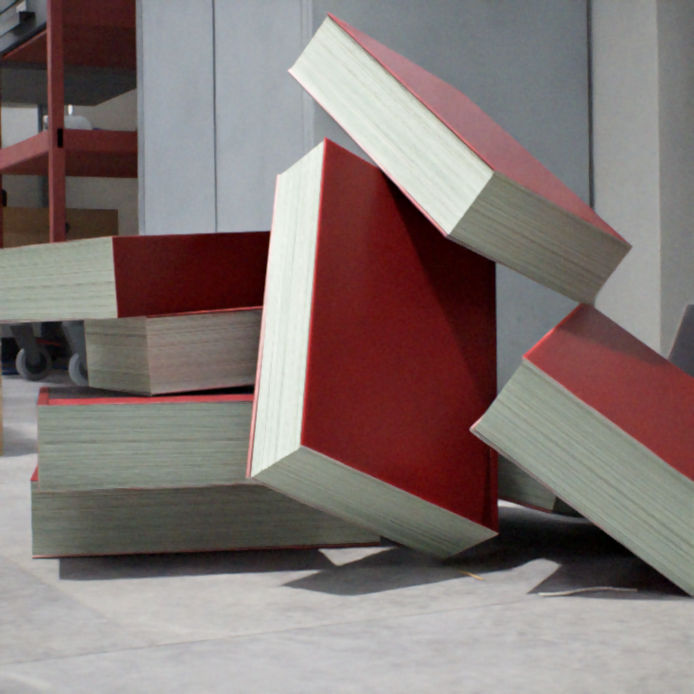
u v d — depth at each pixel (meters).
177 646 0.598
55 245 0.842
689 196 2.047
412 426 0.757
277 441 0.722
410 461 0.745
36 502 0.815
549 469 0.694
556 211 0.809
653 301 2.036
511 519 0.946
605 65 2.119
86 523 0.820
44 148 2.648
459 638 0.606
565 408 0.687
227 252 0.859
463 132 0.816
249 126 2.116
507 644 0.594
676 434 0.729
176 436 0.764
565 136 2.118
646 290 2.049
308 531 0.840
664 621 0.632
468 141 0.796
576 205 0.854
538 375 0.688
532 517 0.954
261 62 2.074
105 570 0.776
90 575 0.762
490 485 0.778
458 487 0.760
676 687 0.521
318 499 0.745
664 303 2.028
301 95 1.961
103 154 2.689
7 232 3.414
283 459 0.713
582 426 0.686
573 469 0.690
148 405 0.760
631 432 0.685
